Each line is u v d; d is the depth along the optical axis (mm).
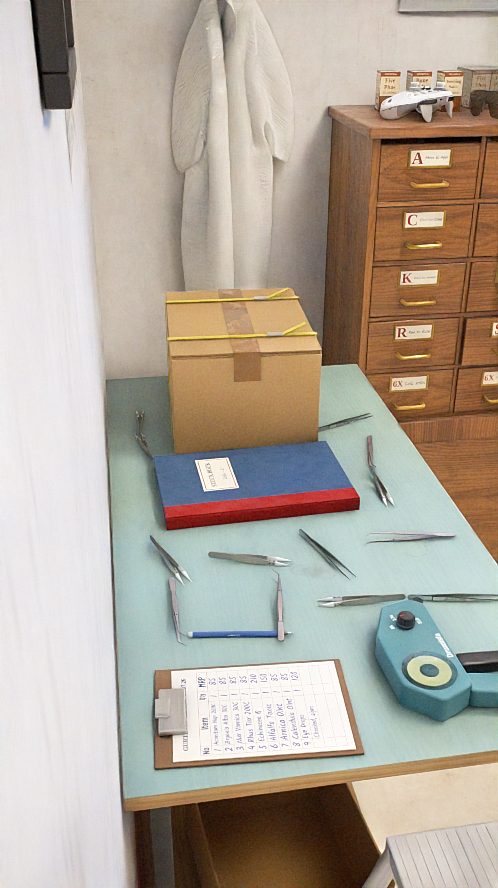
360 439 1695
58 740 332
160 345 2361
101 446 1308
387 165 1872
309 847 1557
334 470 1540
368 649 1162
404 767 999
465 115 1978
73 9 1722
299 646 1167
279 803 1637
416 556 1350
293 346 1572
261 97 2027
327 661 1134
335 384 1927
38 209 433
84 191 1470
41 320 401
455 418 2178
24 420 299
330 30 2061
